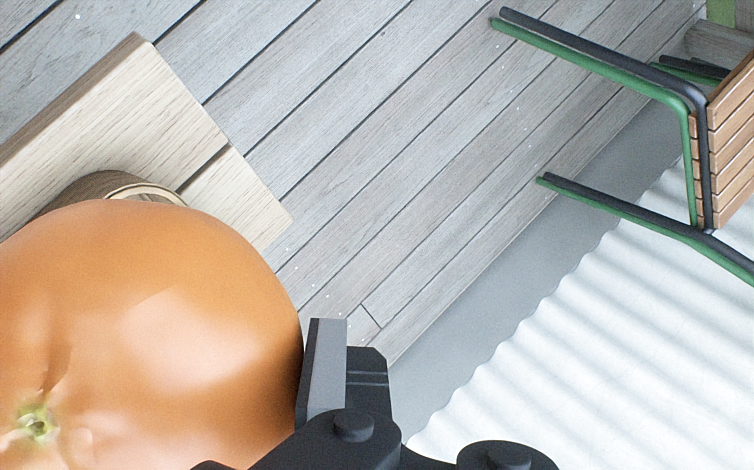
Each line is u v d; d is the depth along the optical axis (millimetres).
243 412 109
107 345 102
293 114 1259
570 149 1825
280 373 116
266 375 113
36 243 110
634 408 1508
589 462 1484
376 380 114
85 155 593
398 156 1466
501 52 1501
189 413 104
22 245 111
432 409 1693
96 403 102
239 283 115
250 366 110
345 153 1374
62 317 103
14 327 104
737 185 1324
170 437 104
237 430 109
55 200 585
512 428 1603
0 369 105
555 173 1836
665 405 1502
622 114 1893
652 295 1632
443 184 1593
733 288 1582
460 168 1602
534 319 1732
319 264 1477
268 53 1171
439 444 1656
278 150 1277
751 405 1424
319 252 1460
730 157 1248
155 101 607
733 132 1208
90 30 987
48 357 104
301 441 86
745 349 1490
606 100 1819
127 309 103
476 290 1827
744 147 1266
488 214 1748
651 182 1799
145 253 109
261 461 81
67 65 991
